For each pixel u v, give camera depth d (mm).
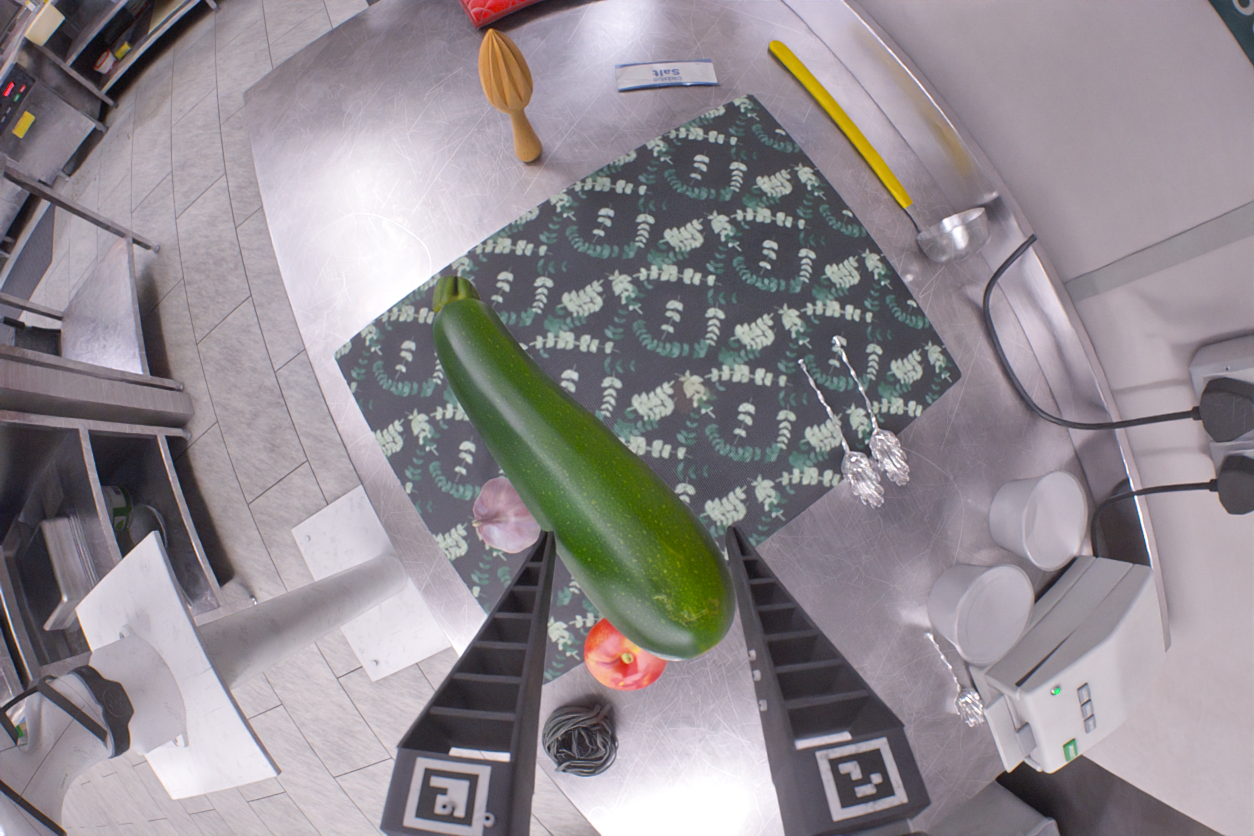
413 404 403
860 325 431
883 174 443
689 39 454
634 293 422
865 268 436
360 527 1232
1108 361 387
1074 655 310
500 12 429
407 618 1216
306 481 1246
